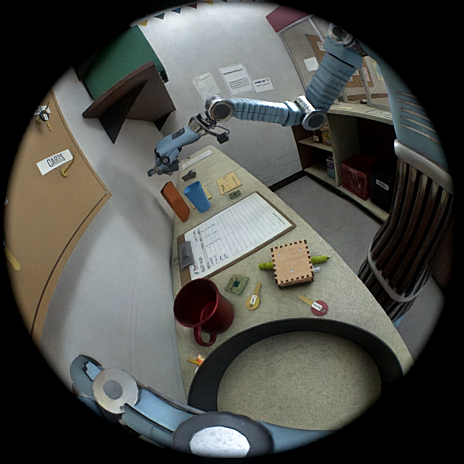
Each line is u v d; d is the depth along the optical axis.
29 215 0.089
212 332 0.254
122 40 0.194
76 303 0.137
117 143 0.445
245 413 0.142
